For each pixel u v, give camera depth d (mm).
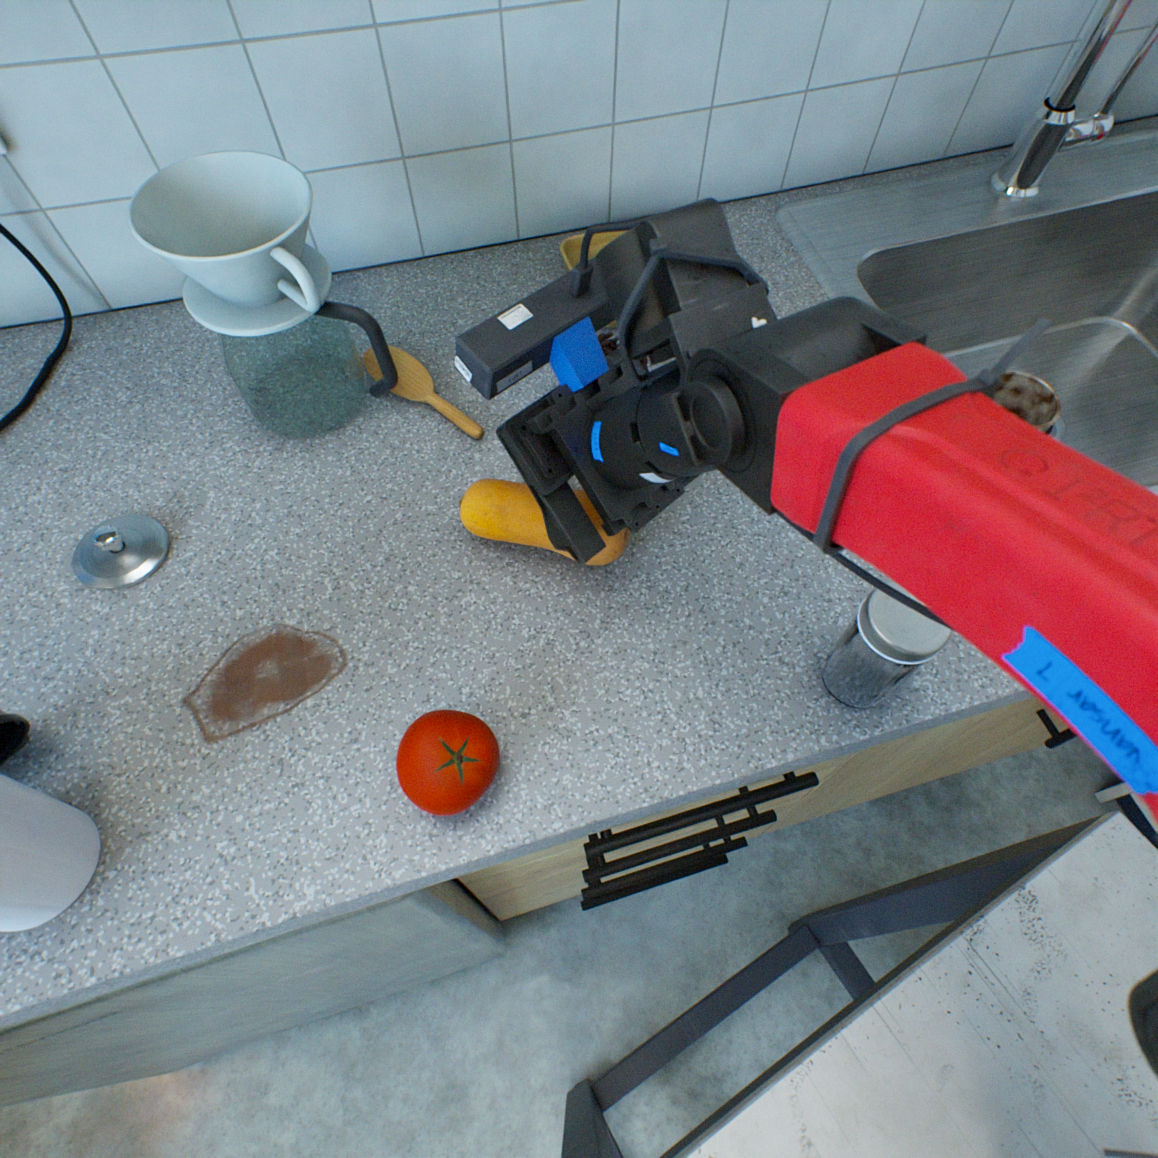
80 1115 1127
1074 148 772
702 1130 462
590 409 435
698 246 323
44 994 422
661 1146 1111
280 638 533
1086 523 196
